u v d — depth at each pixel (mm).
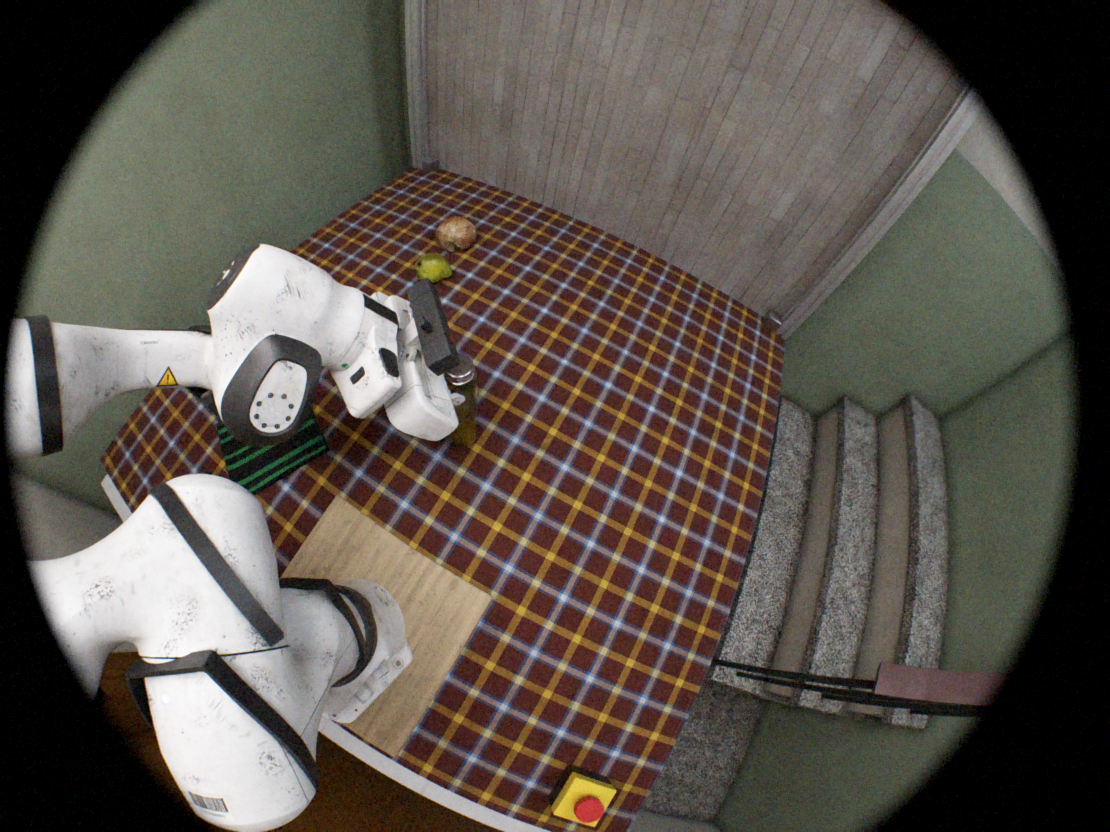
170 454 519
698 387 763
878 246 697
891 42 288
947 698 203
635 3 467
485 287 803
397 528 550
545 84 693
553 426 672
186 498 172
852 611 742
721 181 703
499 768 401
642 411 714
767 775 781
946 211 515
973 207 458
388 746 384
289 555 496
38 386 114
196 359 296
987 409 695
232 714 126
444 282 795
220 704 124
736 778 881
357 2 584
